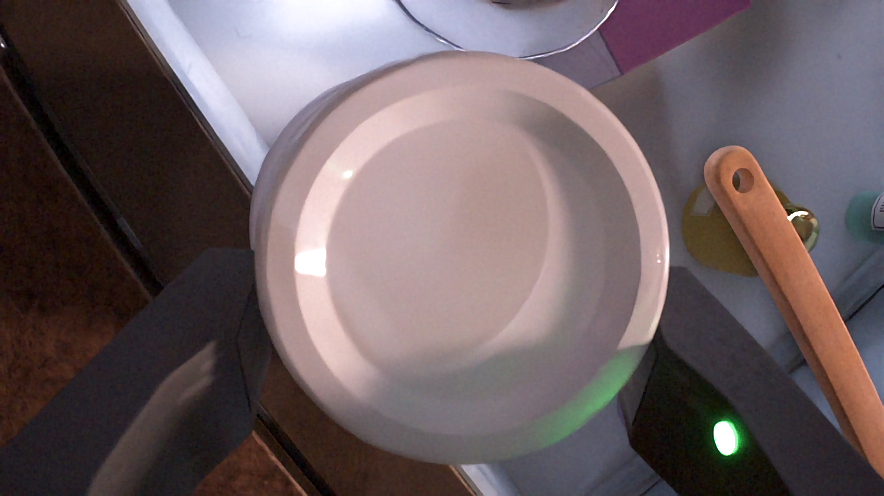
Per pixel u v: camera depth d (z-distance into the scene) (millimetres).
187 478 104
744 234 225
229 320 104
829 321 229
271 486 220
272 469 220
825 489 83
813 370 236
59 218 204
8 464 79
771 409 94
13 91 199
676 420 107
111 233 211
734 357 103
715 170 221
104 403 89
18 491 76
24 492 76
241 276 112
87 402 89
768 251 224
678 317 110
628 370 123
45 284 205
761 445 89
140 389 92
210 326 103
